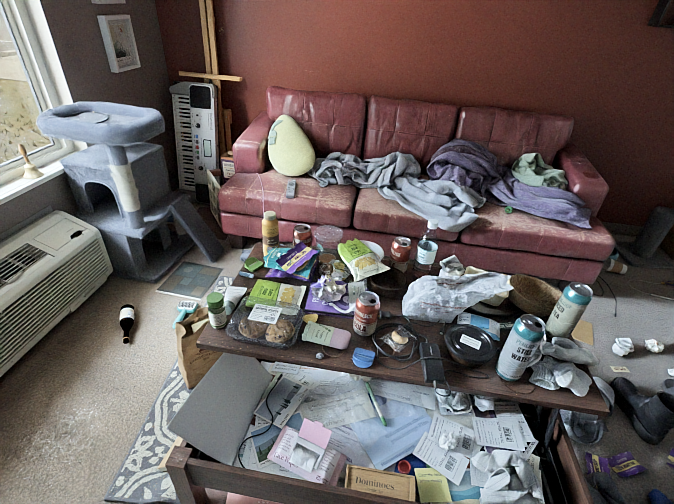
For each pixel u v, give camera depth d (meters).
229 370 1.052
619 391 1.622
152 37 2.514
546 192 2.091
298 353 0.975
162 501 1.188
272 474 0.878
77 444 1.348
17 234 1.698
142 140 1.722
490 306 1.143
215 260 2.278
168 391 1.532
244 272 1.215
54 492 1.219
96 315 1.867
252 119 2.836
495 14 2.246
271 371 1.204
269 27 2.471
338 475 0.930
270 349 0.980
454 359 0.976
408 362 0.972
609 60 2.287
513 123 2.275
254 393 1.105
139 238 1.922
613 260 2.424
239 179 2.258
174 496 1.209
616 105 2.415
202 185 2.785
